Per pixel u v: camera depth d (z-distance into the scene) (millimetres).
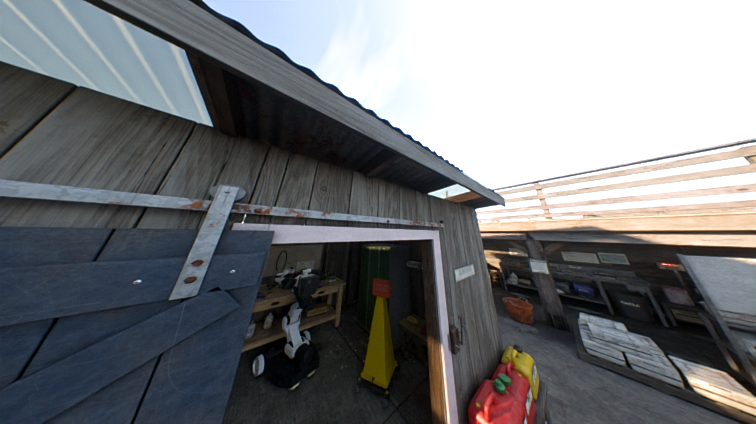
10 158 290
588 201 2334
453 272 1236
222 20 326
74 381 249
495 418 823
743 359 1447
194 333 335
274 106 541
